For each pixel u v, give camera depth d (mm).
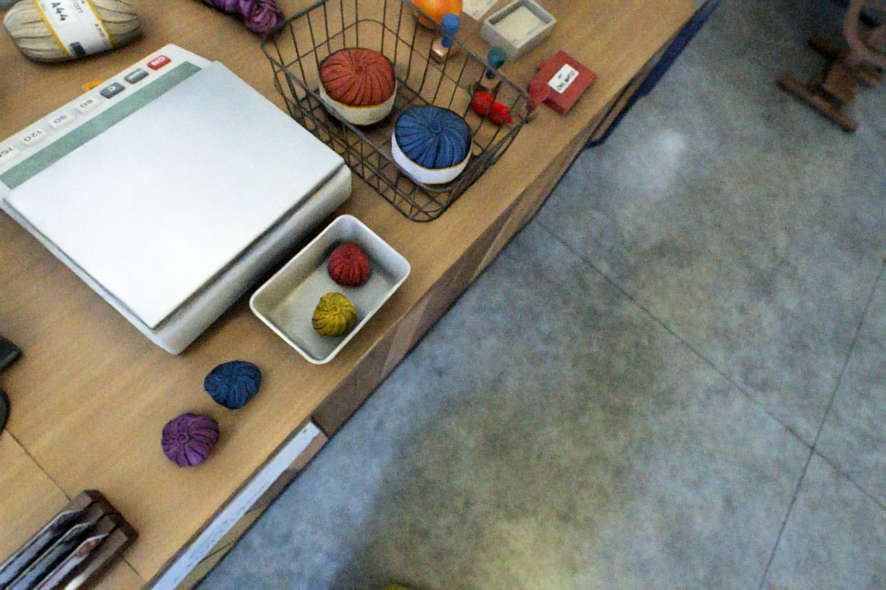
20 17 544
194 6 675
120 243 439
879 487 1572
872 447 1626
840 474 1564
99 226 441
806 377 1686
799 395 1651
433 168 578
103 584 410
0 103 563
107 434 453
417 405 1393
